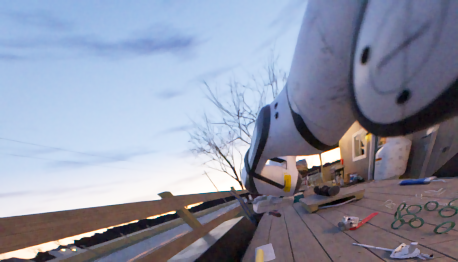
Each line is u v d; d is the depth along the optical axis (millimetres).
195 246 855
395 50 67
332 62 122
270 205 580
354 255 626
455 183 1068
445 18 56
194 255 683
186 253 765
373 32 69
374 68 77
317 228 1062
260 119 210
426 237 593
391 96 81
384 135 107
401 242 611
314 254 732
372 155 4888
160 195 1248
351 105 104
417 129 95
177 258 725
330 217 1209
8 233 484
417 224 705
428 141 3063
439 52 62
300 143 212
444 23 56
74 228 634
